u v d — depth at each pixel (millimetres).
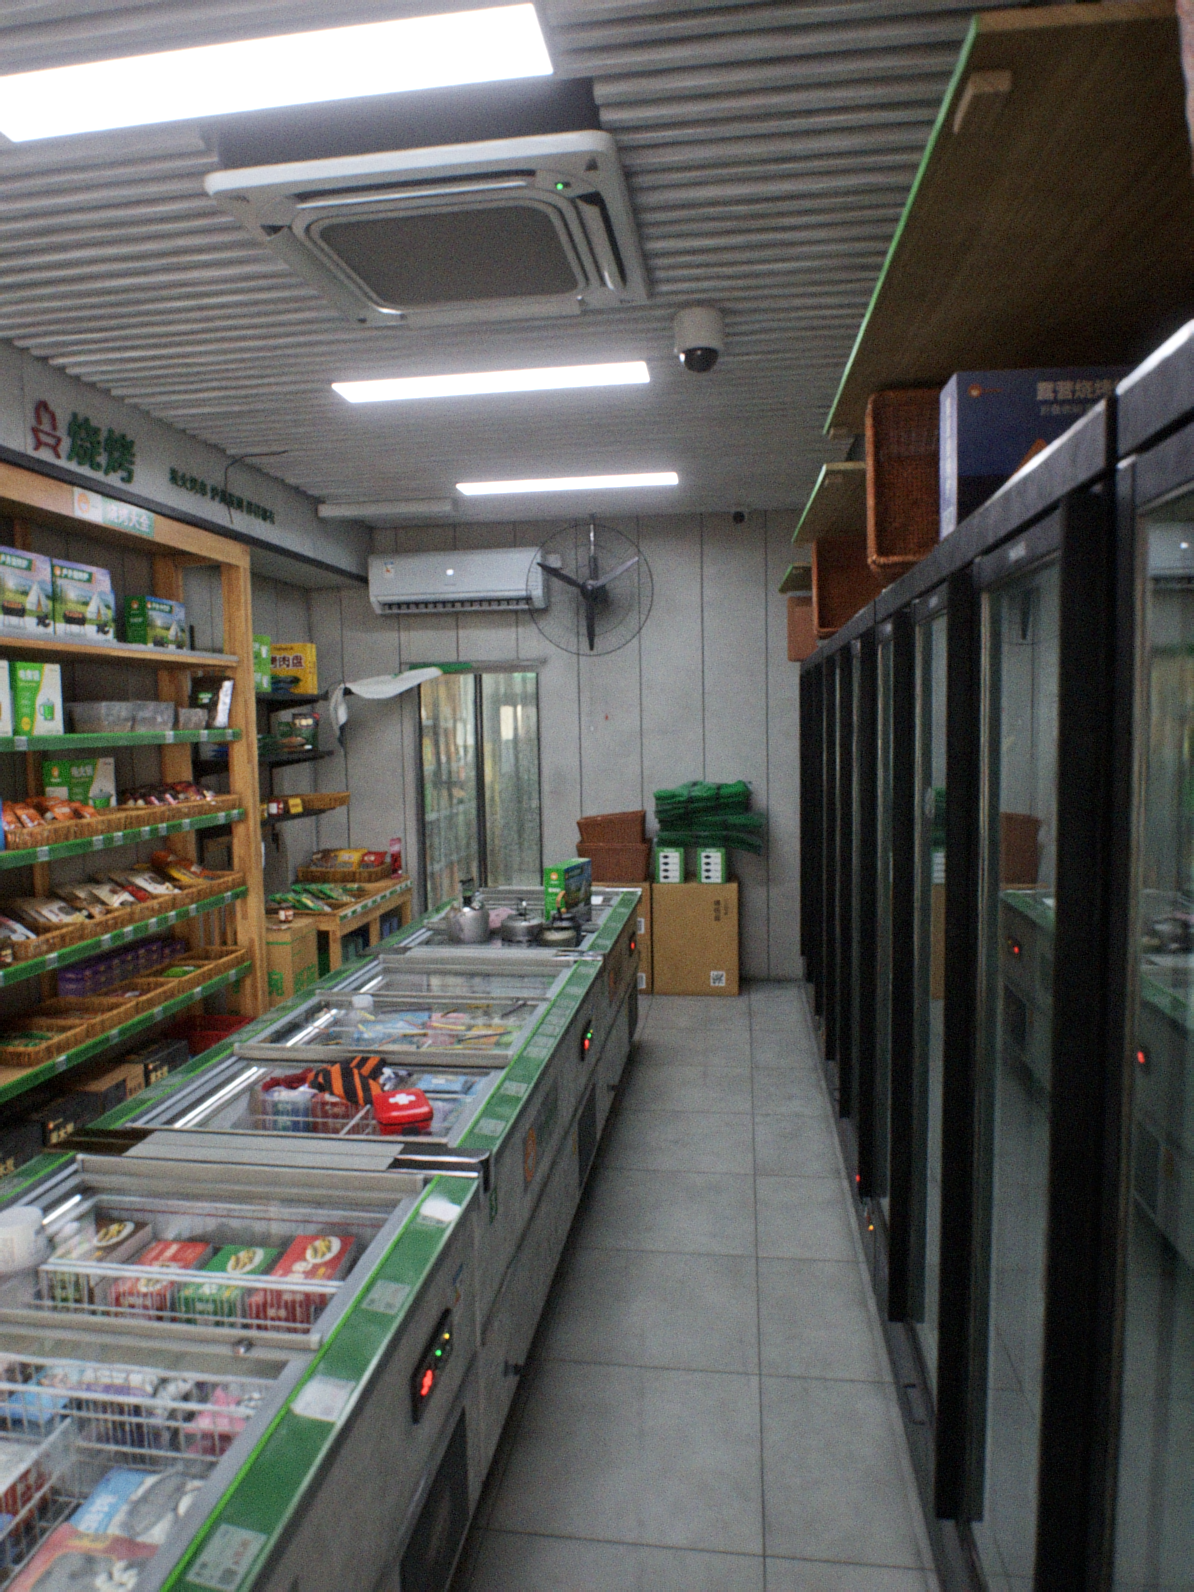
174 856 5095
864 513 3657
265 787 6299
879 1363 2698
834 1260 3224
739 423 4427
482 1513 2203
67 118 2057
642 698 6666
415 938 4409
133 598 4680
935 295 1714
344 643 6929
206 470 4713
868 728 2859
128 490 4102
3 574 3419
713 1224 3475
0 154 2254
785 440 4734
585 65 1969
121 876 4573
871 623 2884
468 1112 2444
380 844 7004
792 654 6093
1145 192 1328
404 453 4827
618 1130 4292
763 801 6606
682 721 6641
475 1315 2140
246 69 1922
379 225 2417
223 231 2647
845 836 3481
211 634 5659
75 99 1994
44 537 4279
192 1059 4829
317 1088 2576
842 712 3450
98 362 3518
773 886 6639
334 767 7008
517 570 6465
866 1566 2037
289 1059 2852
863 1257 3237
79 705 4038
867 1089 2939
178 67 1907
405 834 6979
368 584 6775
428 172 2196
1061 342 1989
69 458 3717
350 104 2224
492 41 1861
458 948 4075
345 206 2321
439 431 4516
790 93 2082
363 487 5592
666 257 2839
